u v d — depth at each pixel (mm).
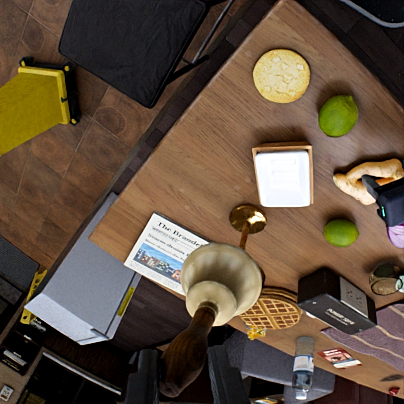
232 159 577
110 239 810
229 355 2024
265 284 769
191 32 728
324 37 422
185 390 2379
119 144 1822
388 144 488
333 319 674
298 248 669
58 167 2069
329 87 462
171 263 790
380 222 580
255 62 468
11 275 3521
